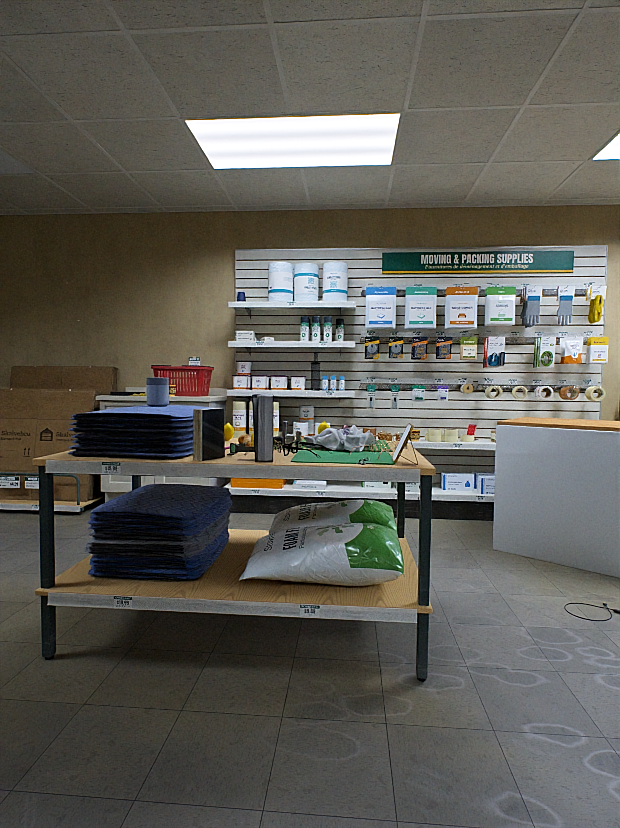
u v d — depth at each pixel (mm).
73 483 3571
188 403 3499
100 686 1499
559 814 1064
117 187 3437
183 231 3905
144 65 2122
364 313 3806
